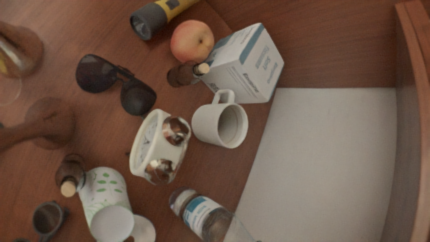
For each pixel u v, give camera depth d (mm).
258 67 299
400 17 170
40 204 173
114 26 249
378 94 350
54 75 197
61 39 198
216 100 362
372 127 334
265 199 438
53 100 188
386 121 315
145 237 280
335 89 443
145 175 188
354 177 320
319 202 348
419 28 143
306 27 324
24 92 170
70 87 214
